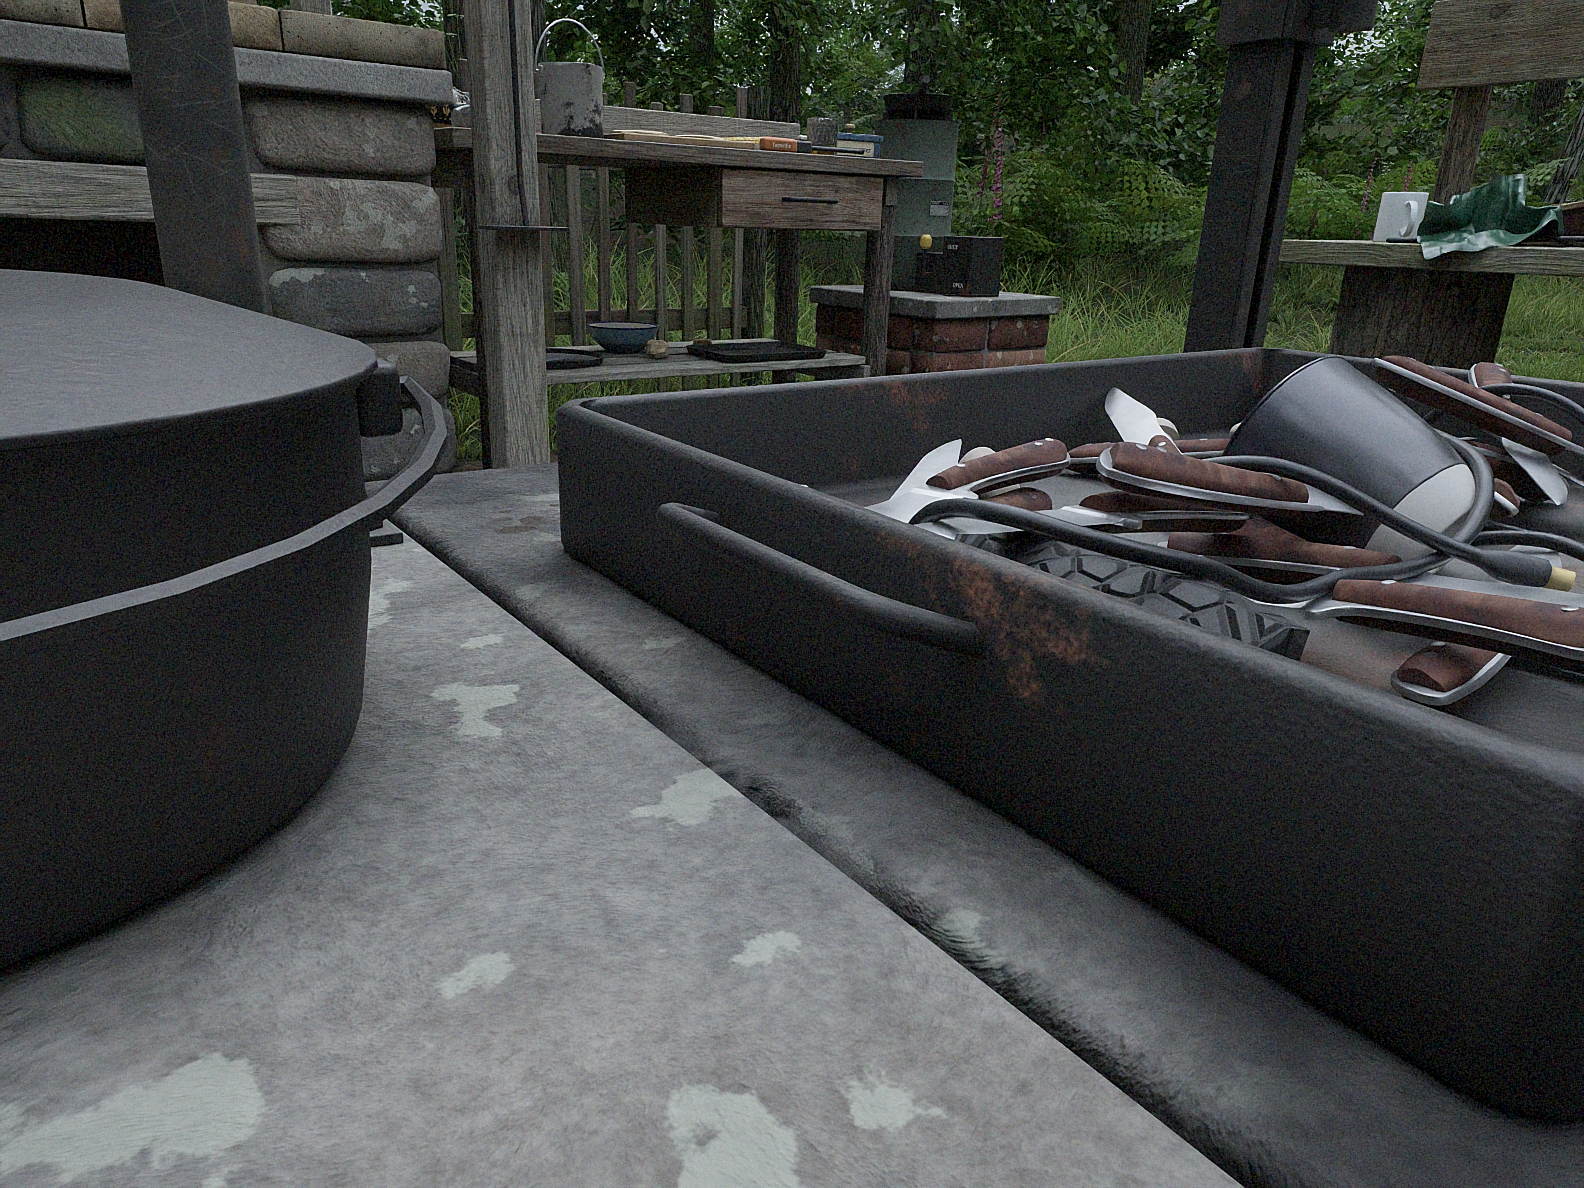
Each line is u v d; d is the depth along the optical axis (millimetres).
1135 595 354
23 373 224
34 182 1407
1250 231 955
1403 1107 221
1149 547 352
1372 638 442
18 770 225
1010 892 284
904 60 12242
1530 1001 209
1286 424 504
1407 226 2188
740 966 253
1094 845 289
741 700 390
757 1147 205
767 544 393
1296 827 240
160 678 243
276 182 1561
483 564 528
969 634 308
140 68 482
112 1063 221
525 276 1777
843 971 252
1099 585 365
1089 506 441
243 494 255
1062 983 252
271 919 265
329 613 294
